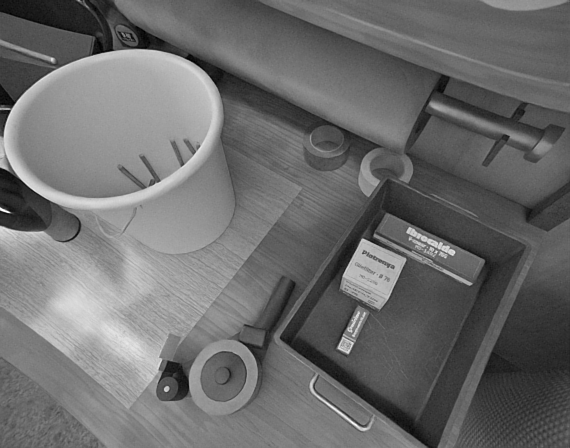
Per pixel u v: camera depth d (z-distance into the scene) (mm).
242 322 653
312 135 780
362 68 482
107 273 709
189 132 705
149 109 659
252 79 595
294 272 690
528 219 705
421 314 639
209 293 680
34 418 1443
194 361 572
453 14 296
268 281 684
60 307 684
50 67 669
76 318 673
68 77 562
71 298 691
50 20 766
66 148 584
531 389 790
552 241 772
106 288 695
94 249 734
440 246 656
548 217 667
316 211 746
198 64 955
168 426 587
